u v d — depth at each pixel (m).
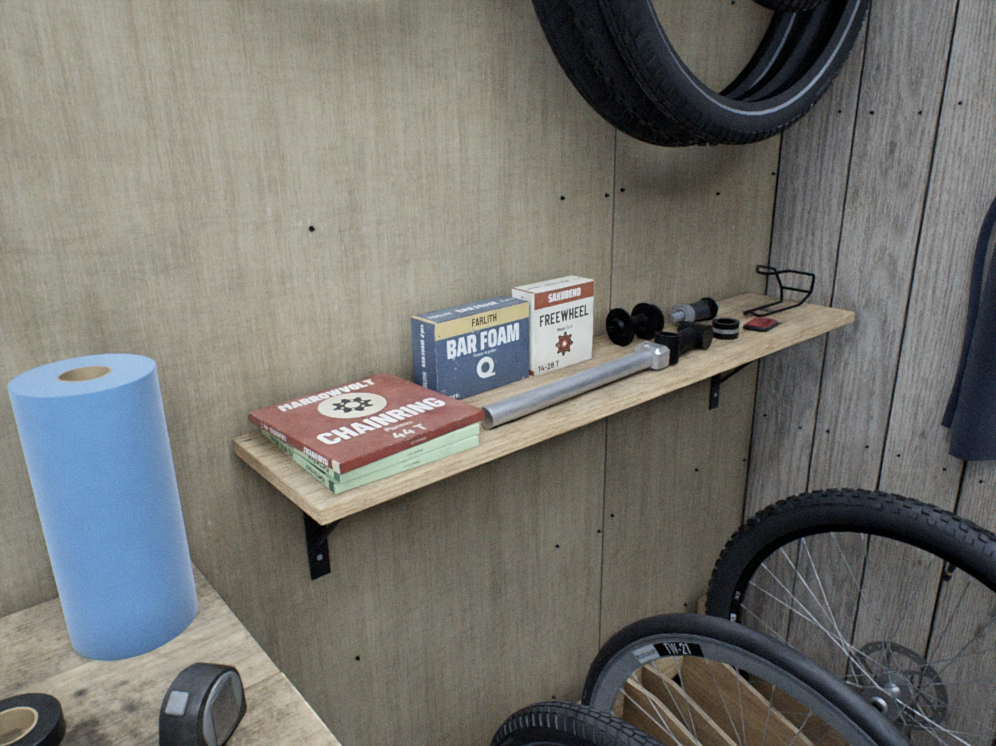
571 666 1.425
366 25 0.853
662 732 1.392
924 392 1.356
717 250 1.406
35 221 0.691
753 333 1.229
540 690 1.379
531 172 1.065
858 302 1.410
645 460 1.419
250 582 0.929
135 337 0.772
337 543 1.001
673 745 1.377
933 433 1.359
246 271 0.831
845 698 0.889
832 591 1.591
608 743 0.859
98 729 0.609
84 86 0.690
